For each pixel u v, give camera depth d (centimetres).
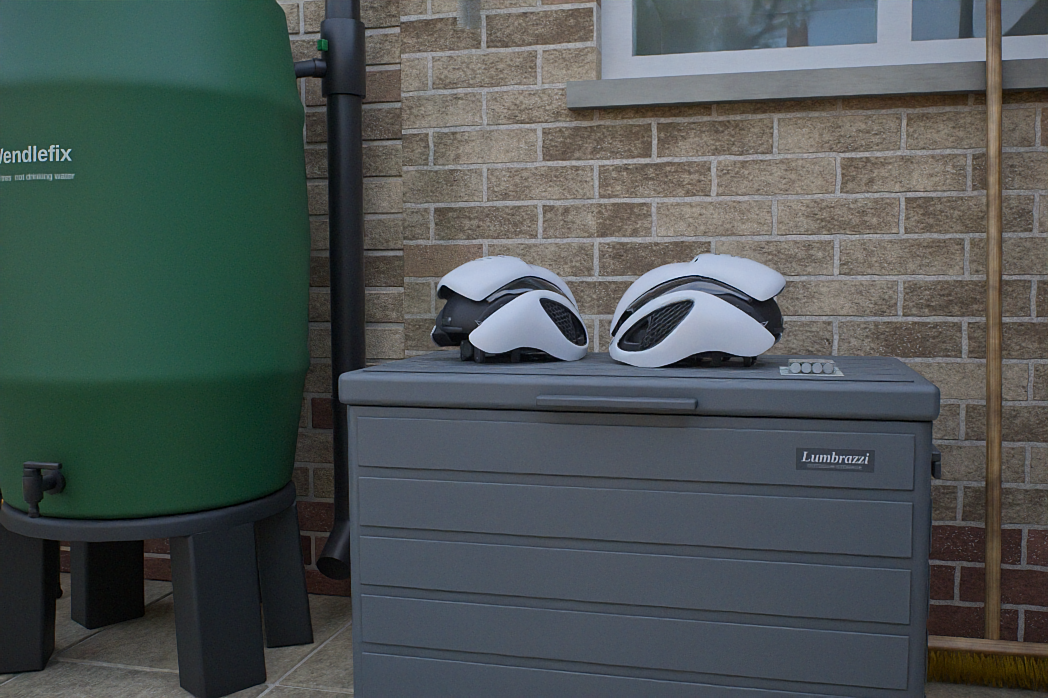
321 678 174.3
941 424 186.7
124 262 153.9
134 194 153.7
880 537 134.8
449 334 169.0
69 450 158.0
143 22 154.4
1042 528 183.7
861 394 133.4
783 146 189.8
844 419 135.7
